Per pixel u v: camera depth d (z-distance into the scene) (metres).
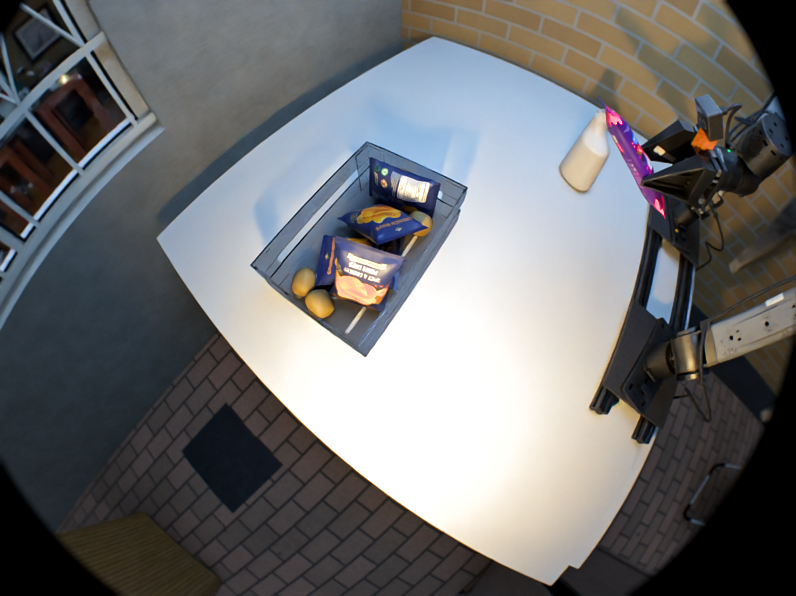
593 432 0.361
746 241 0.544
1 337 0.382
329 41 0.887
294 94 0.934
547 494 0.324
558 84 0.851
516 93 0.783
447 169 0.638
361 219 0.491
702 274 0.797
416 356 0.459
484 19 0.844
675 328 0.393
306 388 0.444
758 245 0.066
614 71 0.656
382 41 1.080
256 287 0.533
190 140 0.725
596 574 0.449
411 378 0.443
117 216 0.641
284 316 0.504
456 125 0.710
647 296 0.432
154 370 1.063
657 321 0.397
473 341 0.463
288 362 0.465
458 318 0.484
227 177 0.676
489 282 0.509
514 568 0.263
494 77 0.828
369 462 0.383
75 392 0.693
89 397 0.765
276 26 0.700
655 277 0.477
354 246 0.396
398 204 0.543
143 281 0.828
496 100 0.763
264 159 0.693
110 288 0.716
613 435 0.350
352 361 0.462
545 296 0.487
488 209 0.582
